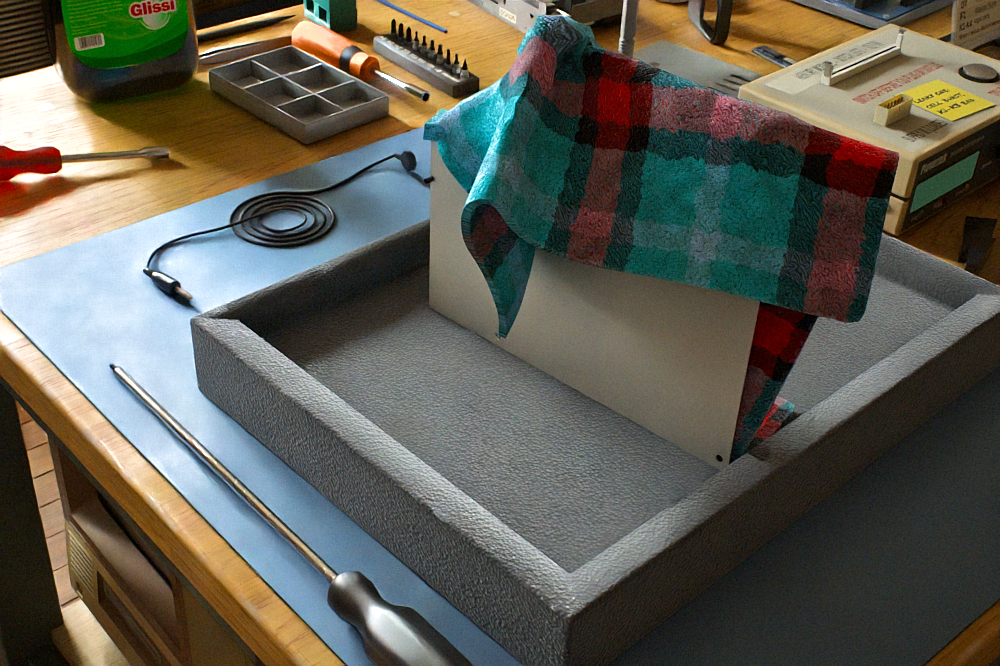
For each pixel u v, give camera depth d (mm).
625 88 567
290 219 887
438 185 697
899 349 702
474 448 646
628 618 569
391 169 952
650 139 562
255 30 1161
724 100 544
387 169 952
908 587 625
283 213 893
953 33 1206
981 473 697
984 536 657
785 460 621
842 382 705
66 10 970
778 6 1265
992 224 896
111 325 775
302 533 637
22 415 1890
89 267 826
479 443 650
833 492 679
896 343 738
